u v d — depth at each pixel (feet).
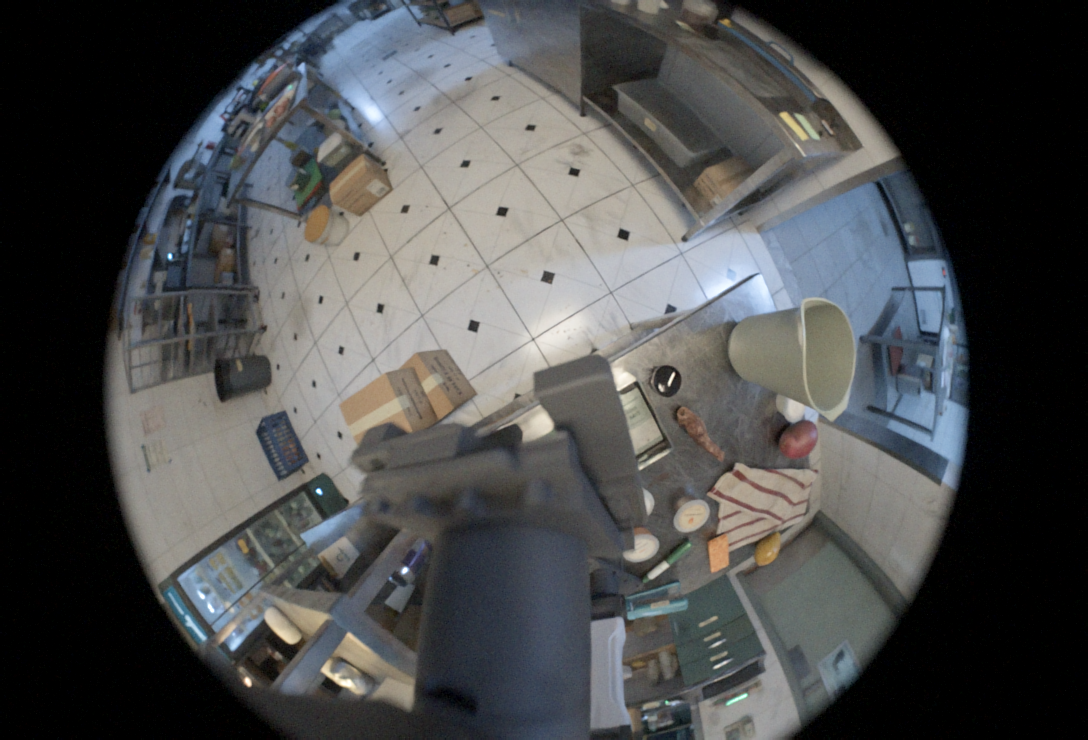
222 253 3.357
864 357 3.017
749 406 1.122
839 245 2.656
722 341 1.087
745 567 4.496
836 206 2.357
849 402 3.332
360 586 0.729
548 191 3.616
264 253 4.562
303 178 2.894
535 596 0.174
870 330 2.818
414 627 1.504
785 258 3.157
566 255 3.812
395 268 4.182
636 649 4.228
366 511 1.600
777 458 1.143
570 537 0.234
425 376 3.436
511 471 0.180
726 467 1.199
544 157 3.473
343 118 2.791
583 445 0.256
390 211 3.968
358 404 2.941
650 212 3.472
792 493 1.154
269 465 4.868
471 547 0.205
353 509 1.625
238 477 3.662
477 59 2.836
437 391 3.453
